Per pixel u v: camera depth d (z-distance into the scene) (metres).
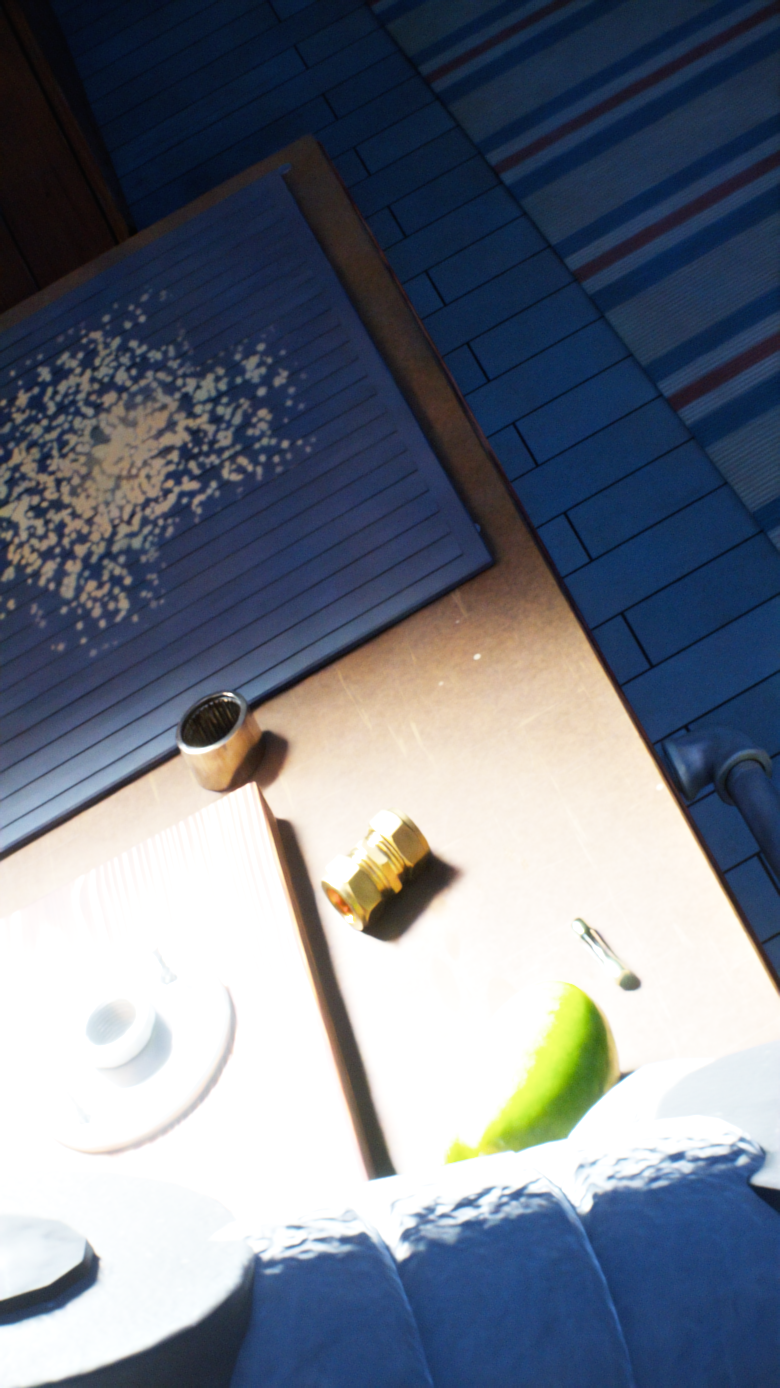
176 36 3.745
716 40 3.062
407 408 1.113
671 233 2.805
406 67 3.361
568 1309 0.099
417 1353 0.097
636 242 2.822
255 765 0.989
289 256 1.250
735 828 2.142
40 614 1.121
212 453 1.154
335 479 1.096
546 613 0.982
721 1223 0.102
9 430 1.246
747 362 2.581
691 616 2.354
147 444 1.180
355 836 0.939
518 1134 0.753
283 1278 0.098
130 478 1.169
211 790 0.992
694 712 2.263
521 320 2.818
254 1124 0.831
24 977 0.931
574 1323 0.098
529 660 0.967
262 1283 0.098
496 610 0.996
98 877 0.954
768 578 2.345
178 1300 0.095
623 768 0.904
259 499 1.110
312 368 1.168
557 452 2.619
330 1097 0.825
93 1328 0.093
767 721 2.215
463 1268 0.100
